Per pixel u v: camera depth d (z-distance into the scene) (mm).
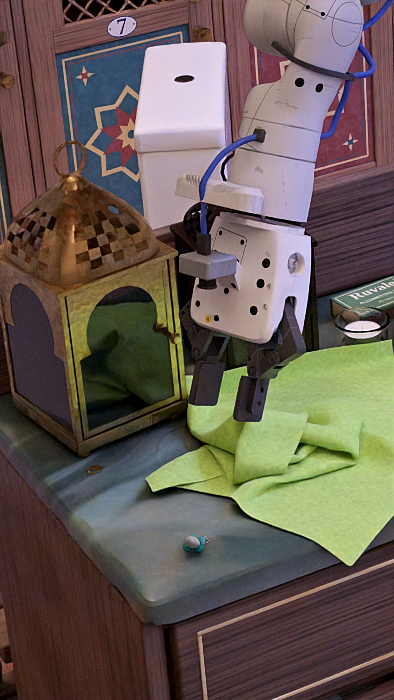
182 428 1795
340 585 1637
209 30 3564
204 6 3578
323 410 1785
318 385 1845
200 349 1592
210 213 1872
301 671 1657
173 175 2631
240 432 1710
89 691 1784
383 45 3809
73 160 3589
